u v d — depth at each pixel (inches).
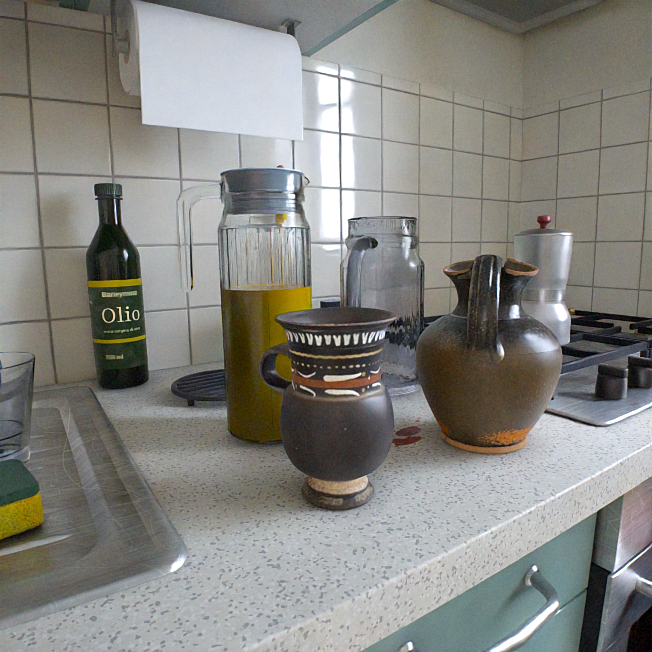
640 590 20.53
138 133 28.12
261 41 25.23
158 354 30.55
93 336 26.00
